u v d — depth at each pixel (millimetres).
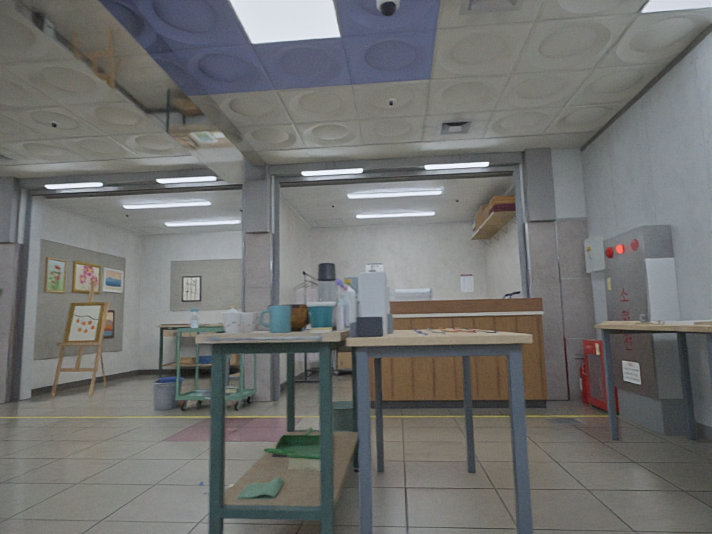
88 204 6141
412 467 2588
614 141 4137
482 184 5616
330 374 1532
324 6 2614
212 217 7030
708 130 2905
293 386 2613
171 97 3220
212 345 1580
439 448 2961
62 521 1963
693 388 3137
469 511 1976
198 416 4172
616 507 1985
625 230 3992
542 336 4282
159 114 3474
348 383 6225
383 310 1698
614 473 2417
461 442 3095
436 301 4394
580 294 4707
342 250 7853
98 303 5964
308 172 5089
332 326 1729
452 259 7656
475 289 7561
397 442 3131
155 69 2866
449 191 5890
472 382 4292
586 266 4574
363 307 1706
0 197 5386
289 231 6382
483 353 1489
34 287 5618
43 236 5917
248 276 5066
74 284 6415
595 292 4636
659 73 3406
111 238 7333
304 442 2295
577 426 3481
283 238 6026
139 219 7059
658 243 3321
